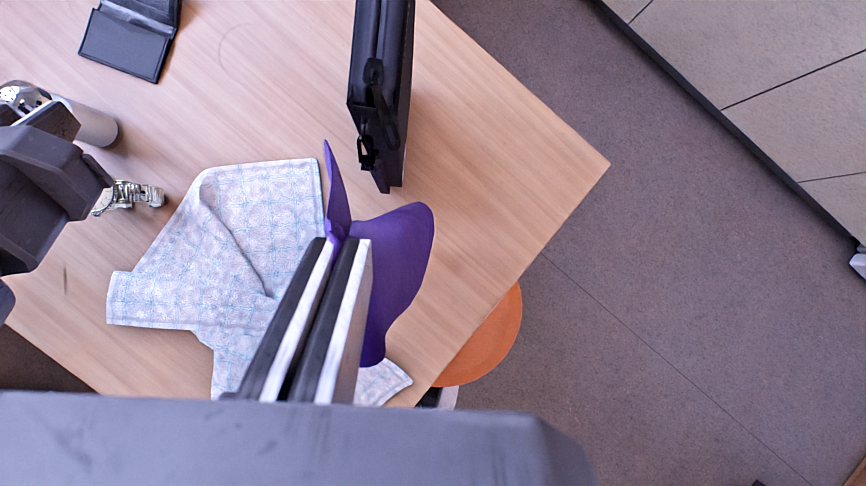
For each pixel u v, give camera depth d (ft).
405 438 0.179
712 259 3.989
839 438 4.138
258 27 1.217
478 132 1.281
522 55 3.794
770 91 3.120
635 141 3.903
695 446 3.998
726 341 4.014
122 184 1.019
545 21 3.809
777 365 4.066
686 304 3.971
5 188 0.590
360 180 1.250
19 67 1.160
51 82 1.168
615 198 3.893
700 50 3.243
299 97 1.230
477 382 3.795
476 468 0.171
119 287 1.146
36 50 1.163
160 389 1.205
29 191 0.629
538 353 3.844
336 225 0.382
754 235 4.026
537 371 3.845
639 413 3.942
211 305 1.133
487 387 3.804
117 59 1.169
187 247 1.191
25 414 0.173
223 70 1.210
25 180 0.624
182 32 1.198
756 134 3.548
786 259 4.060
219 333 1.123
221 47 1.208
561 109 3.834
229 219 1.202
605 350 3.903
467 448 0.177
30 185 0.632
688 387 3.984
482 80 1.280
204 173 1.165
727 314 4.011
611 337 3.907
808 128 3.158
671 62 3.536
